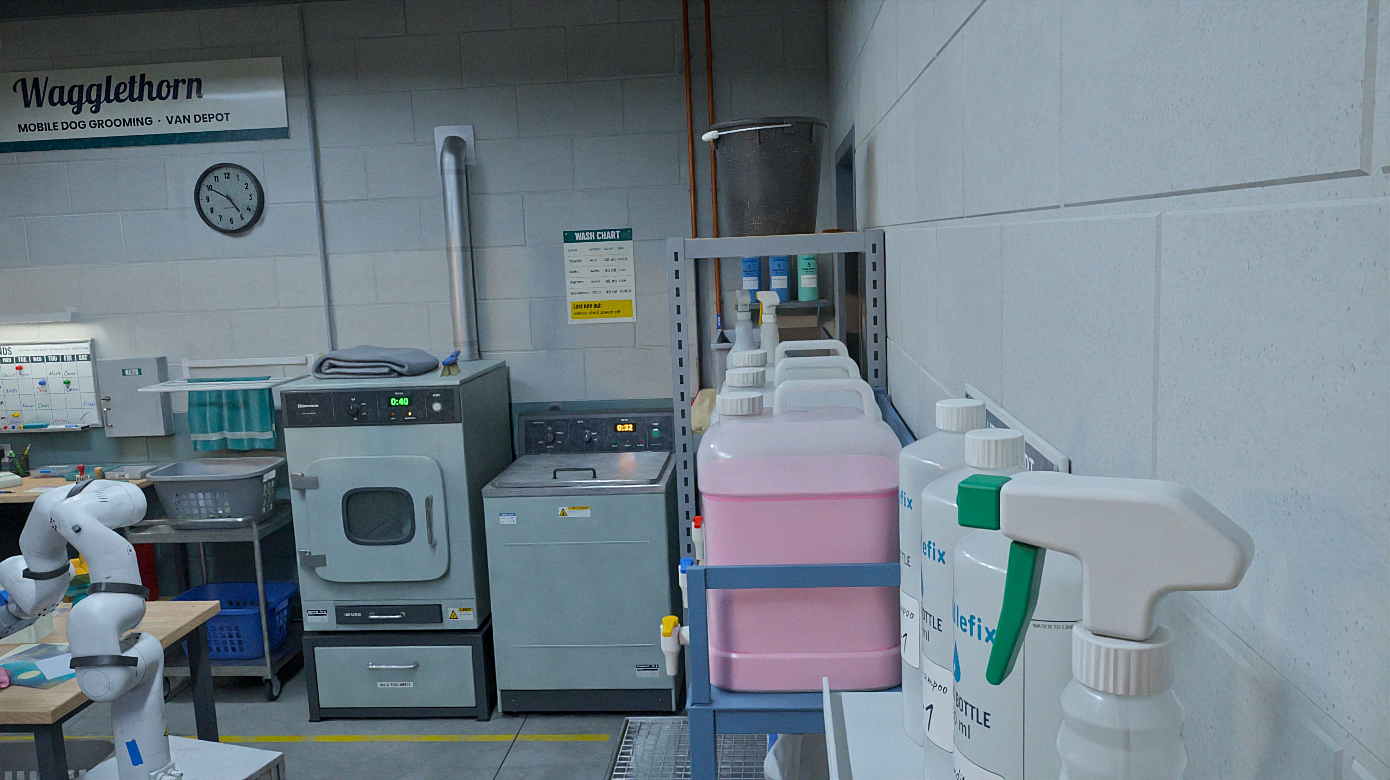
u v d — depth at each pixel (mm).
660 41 4389
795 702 1434
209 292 4697
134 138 4610
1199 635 586
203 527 4351
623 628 3989
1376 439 405
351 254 4625
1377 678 409
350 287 4644
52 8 4416
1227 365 538
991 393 1151
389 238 4599
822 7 4320
